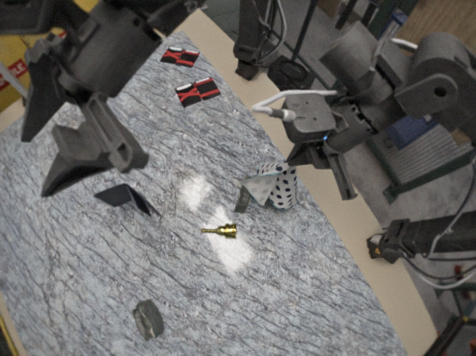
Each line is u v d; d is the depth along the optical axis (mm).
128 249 465
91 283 432
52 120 569
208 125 577
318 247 485
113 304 421
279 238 490
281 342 410
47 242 453
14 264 422
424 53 136
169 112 587
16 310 380
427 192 1511
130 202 502
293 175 375
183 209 503
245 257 473
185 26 719
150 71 636
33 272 423
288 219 505
